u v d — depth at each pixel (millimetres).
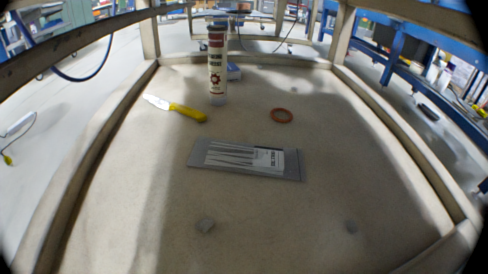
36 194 380
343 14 704
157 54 813
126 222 270
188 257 240
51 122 692
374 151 431
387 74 1030
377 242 243
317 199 327
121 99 513
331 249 248
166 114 520
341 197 327
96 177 333
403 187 332
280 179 365
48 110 785
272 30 2586
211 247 257
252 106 566
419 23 321
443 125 858
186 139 444
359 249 240
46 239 175
